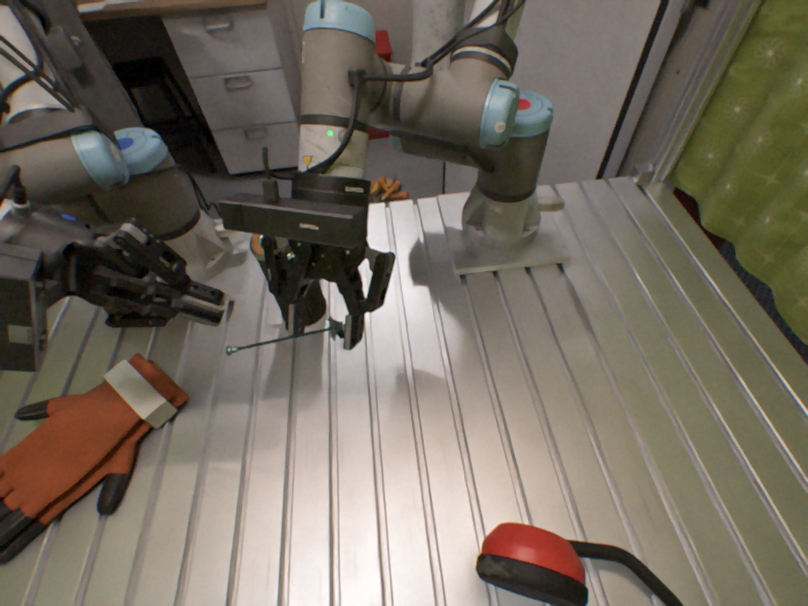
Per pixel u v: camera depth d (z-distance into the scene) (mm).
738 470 480
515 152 564
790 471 477
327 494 483
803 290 566
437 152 612
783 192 586
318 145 374
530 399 542
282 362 590
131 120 1127
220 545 457
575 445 505
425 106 420
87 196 530
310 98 368
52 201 422
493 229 658
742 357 565
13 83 393
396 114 438
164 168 549
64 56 932
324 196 378
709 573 423
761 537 440
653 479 490
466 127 417
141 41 2095
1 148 386
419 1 502
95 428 502
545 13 1008
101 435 498
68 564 452
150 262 360
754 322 597
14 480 471
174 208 587
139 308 394
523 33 1105
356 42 358
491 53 404
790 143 564
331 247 413
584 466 490
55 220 349
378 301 414
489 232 664
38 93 402
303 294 456
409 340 603
